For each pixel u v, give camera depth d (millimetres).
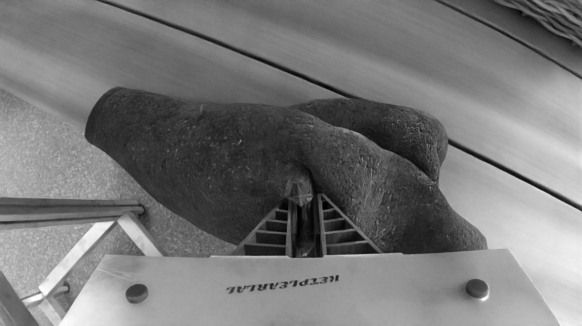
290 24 233
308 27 232
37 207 572
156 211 1023
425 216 184
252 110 185
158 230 1017
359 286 90
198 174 188
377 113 195
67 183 1038
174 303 86
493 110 224
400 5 232
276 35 232
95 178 1037
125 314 82
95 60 234
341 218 153
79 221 707
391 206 187
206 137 189
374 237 193
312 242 177
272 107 185
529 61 227
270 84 229
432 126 195
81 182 1037
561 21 202
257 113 184
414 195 183
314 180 175
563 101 223
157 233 1016
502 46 228
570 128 221
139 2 238
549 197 217
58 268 875
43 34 238
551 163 219
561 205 216
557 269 212
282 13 234
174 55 232
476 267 93
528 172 219
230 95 229
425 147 192
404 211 188
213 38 234
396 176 182
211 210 202
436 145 197
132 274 95
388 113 195
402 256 100
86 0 239
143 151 207
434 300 84
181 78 231
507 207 217
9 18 241
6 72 236
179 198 207
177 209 219
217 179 181
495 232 216
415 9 232
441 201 180
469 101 225
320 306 84
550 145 220
